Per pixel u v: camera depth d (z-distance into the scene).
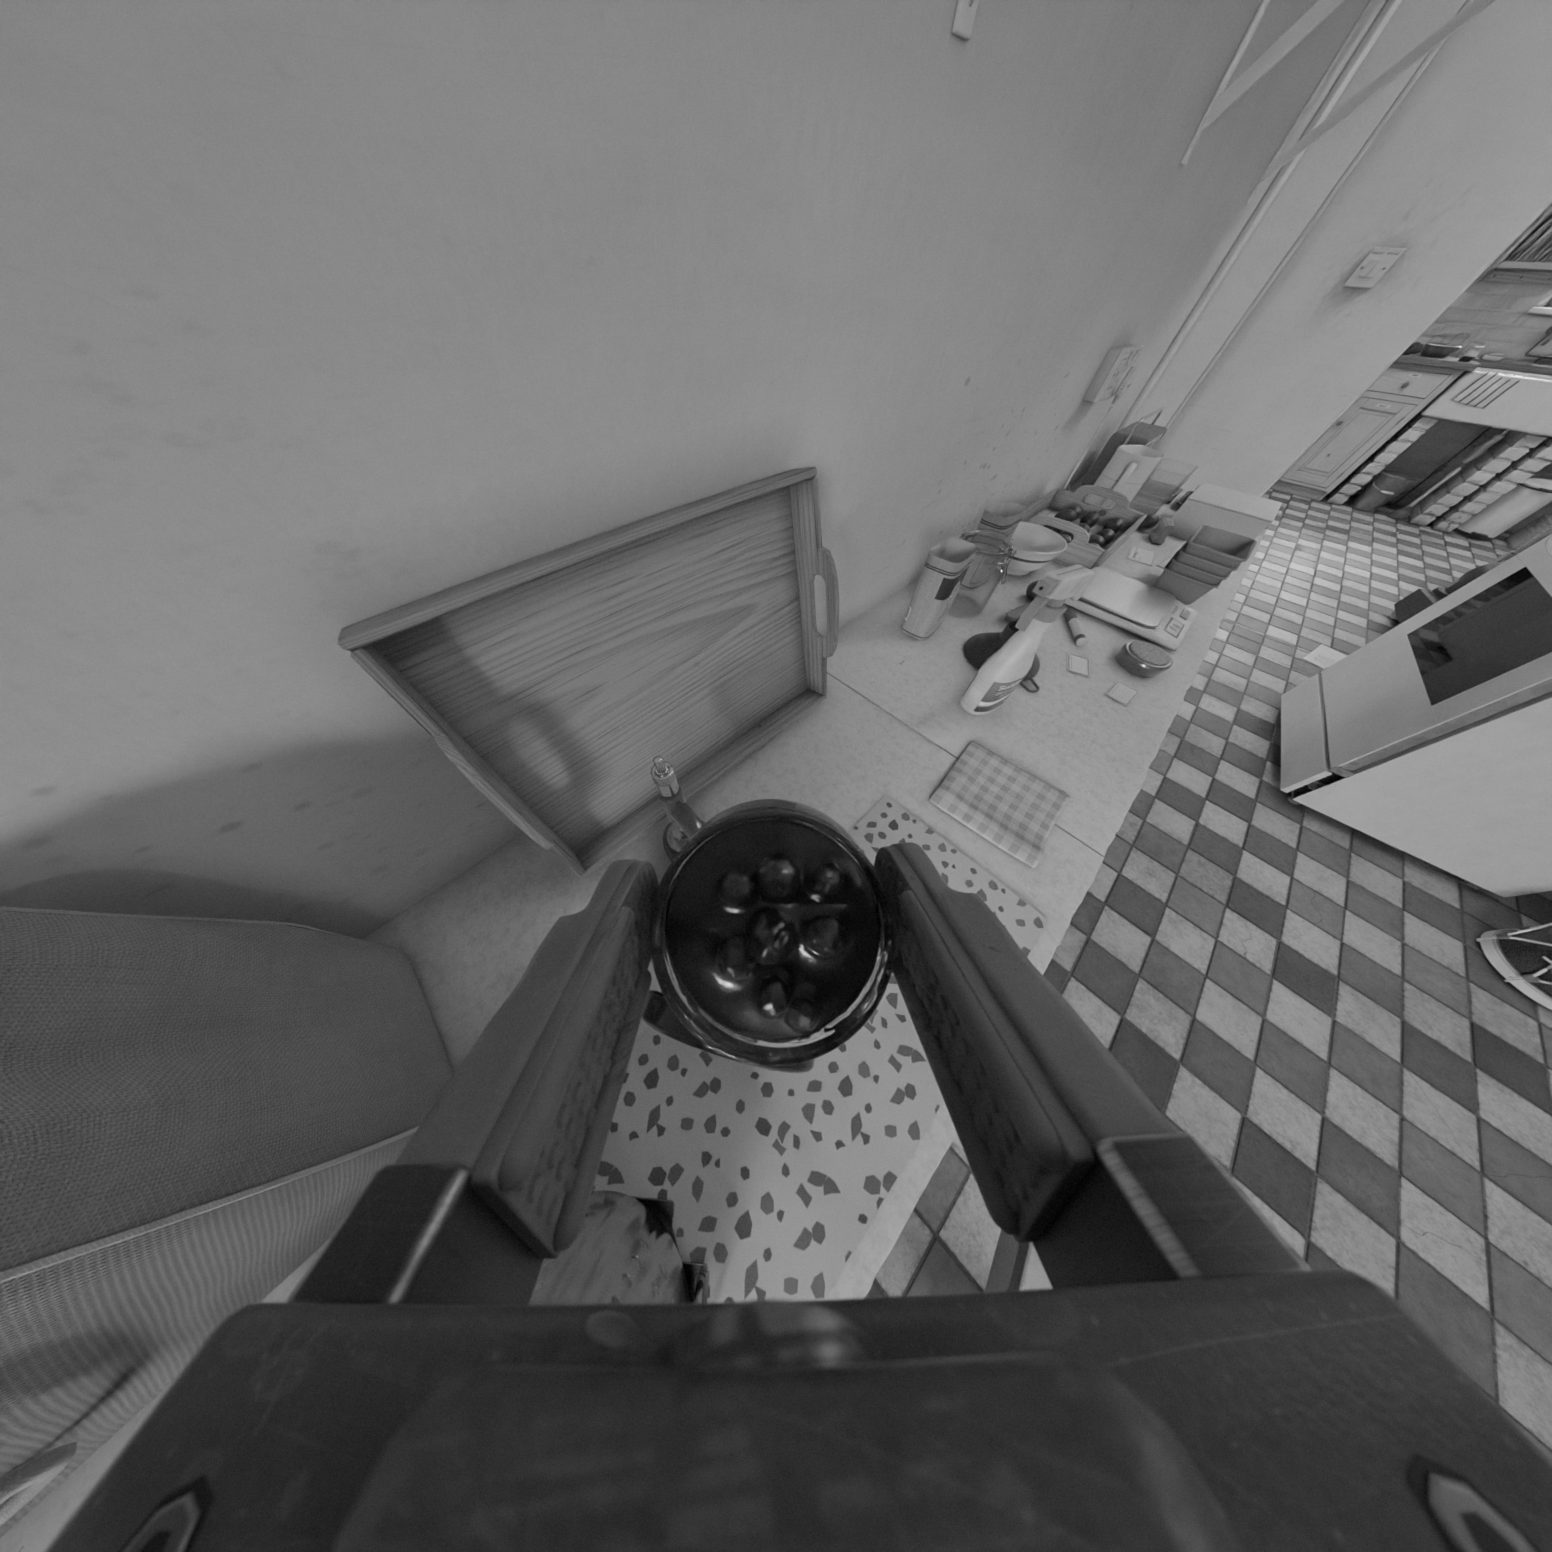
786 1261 0.266
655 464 0.305
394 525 0.222
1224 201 0.704
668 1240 0.263
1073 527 0.819
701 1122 0.311
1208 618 0.757
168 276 0.136
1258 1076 0.924
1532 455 2.565
